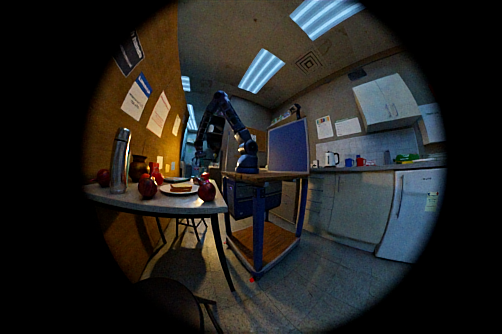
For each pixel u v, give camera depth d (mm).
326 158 1042
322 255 474
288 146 965
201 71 1100
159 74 244
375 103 453
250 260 419
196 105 2200
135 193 120
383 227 235
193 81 1285
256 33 550
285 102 2271
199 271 275
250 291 215
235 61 1057
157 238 325
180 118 1026
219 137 2053
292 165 908
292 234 746
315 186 942
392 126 389
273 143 1140
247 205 655
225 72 1285
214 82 1501
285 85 1706
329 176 813
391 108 299
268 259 436
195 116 2821
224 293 168
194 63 857
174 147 1019
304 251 589
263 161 2459
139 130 269
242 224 1151
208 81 1425
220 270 349
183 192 273
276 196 888
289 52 860
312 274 307
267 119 2644
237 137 704
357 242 400
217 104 638
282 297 168
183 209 184
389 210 240
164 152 722
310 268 370
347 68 745
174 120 838
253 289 233
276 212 1542
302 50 769
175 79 483
